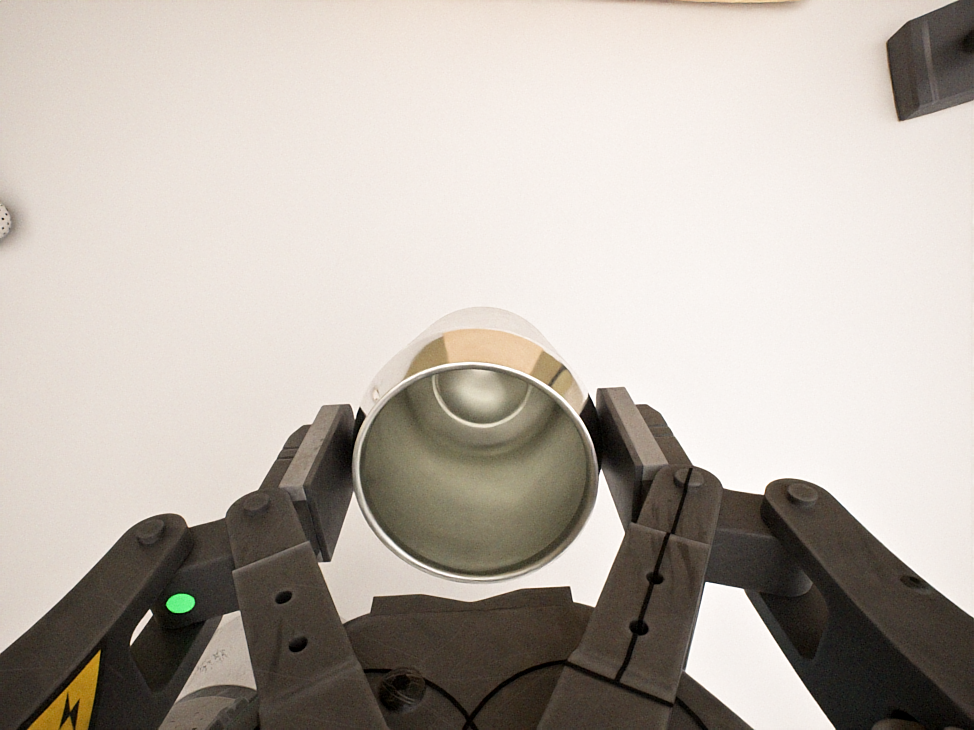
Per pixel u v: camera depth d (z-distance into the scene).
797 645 0.089
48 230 0.380
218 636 0.302
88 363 0.364
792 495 0.092
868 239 0.359
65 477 0.353
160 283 0.371
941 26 0.365
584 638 0.067
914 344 0.347
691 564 0.076
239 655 0.275
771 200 0.365
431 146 0.380
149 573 0.088
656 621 0.068
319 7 0.400
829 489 0.335
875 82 0.375
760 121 0.374
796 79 0.378
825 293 0.354
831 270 0.356
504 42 0.390
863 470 0.336
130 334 0.366
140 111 0.392
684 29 0.387
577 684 0.059
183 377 0.360
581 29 0.390
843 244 0.359
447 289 0.363
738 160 0.370
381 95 0.387
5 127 0.392
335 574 0.338
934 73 0.361
